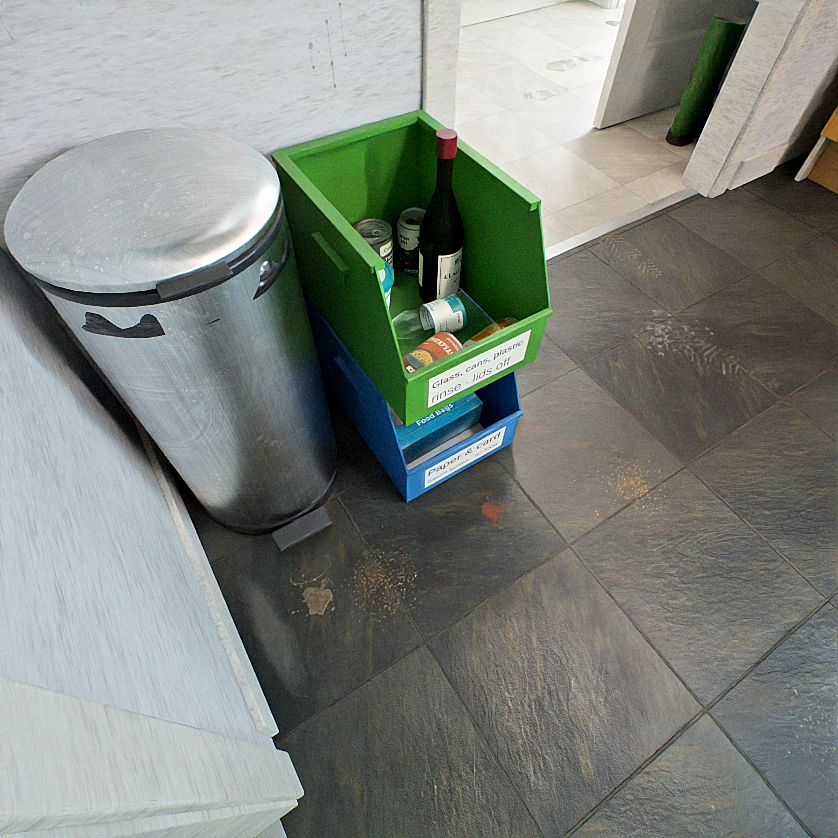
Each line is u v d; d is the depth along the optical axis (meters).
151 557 0.662
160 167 0.563
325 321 0.965
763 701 0.853
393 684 0.862
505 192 0.775
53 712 0.269
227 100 0.734
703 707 0.847
